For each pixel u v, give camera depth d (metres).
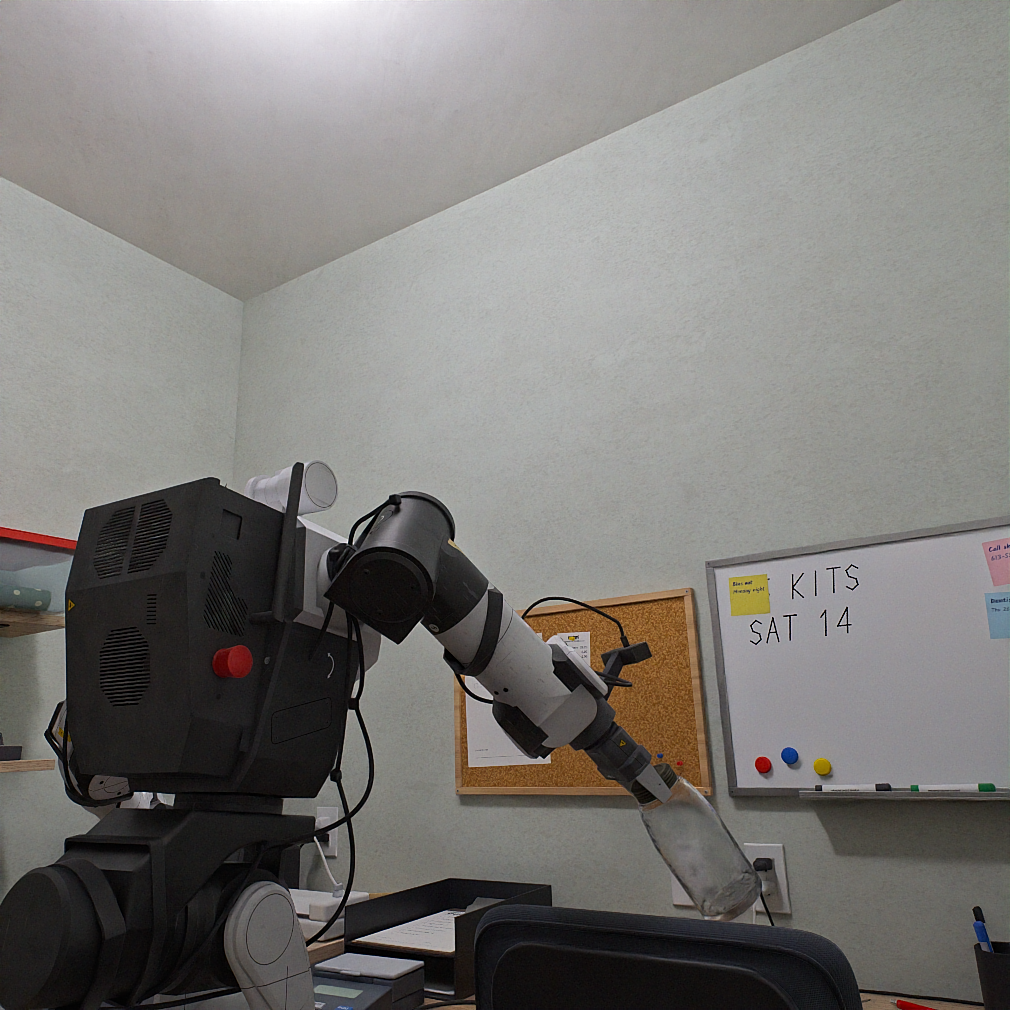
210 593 0.820
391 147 2.045
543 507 1.899
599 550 1.794
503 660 0.911
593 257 1.974
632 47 1.773
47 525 2.040
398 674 2.029
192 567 0.804
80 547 0.905
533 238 2.091
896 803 1.381
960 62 1.589
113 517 0.892
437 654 1.976
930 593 1.410
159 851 0.757
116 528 0.955
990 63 1.557
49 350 2.126
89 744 0.846
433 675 1.969
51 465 2.076
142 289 2.401
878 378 1.546
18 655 1.927
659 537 1.723
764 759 1.492
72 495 2.108
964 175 1.539
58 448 2.099
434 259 2.273
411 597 0.831
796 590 1.534
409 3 1.648
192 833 0.793
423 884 1.859
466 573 0.901
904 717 1.391
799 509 1.575
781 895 1.443
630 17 1.699
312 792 0.916
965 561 1.391
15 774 1.875
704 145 1.869
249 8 1.646
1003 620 1.342
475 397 2.084
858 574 1.480
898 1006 1.236
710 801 1.550
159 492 0.865
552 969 0.867
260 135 1.989
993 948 1.218
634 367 1.845
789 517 1.582
